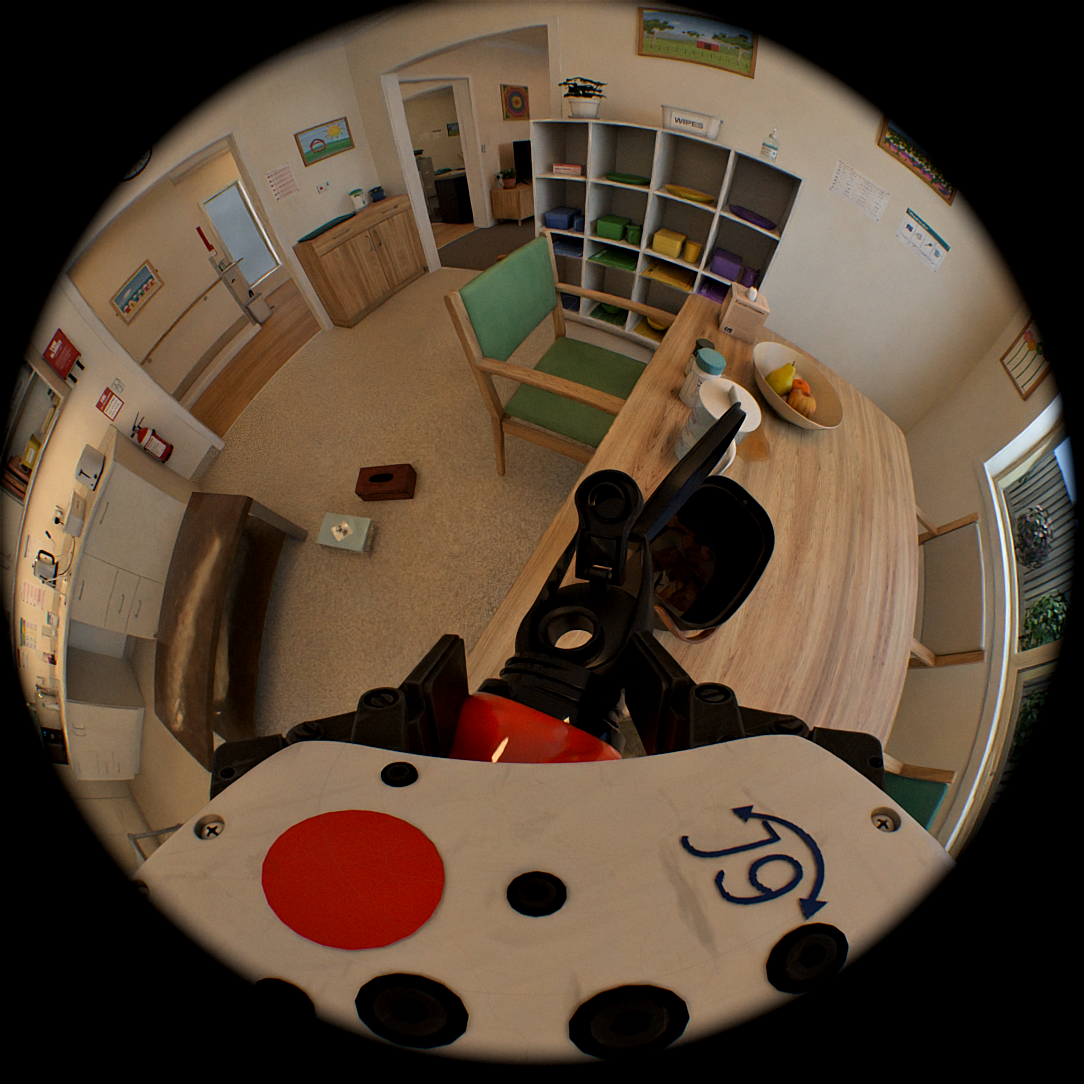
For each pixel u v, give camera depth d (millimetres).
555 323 1104
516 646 137
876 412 612
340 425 1600
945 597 431
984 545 370
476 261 2296
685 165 755
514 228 2663
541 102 1492
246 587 1096
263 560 1143
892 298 608
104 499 577
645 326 1657
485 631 457
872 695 349
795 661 405
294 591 1253
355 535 1232
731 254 1000
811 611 433
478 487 1403
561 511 521
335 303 1755
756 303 582
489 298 689
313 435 1592
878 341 858
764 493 520
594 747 83
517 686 99
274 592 1252
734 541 433
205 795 743
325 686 1094
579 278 1762
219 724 839
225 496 957
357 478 1456
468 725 89
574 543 160
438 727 75
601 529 145
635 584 369
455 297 611
